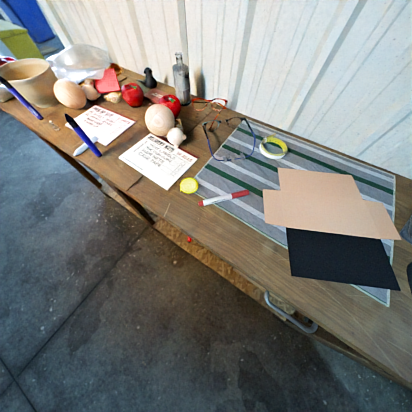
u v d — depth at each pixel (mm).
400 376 251
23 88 495
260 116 581
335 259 333
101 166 451
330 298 301
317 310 291
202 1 431
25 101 493
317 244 347
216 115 579
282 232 362
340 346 515
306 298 300
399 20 295
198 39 503
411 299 303
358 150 472
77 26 752
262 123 561
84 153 474
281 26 384
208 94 633
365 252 340
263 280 314
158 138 505
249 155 475
